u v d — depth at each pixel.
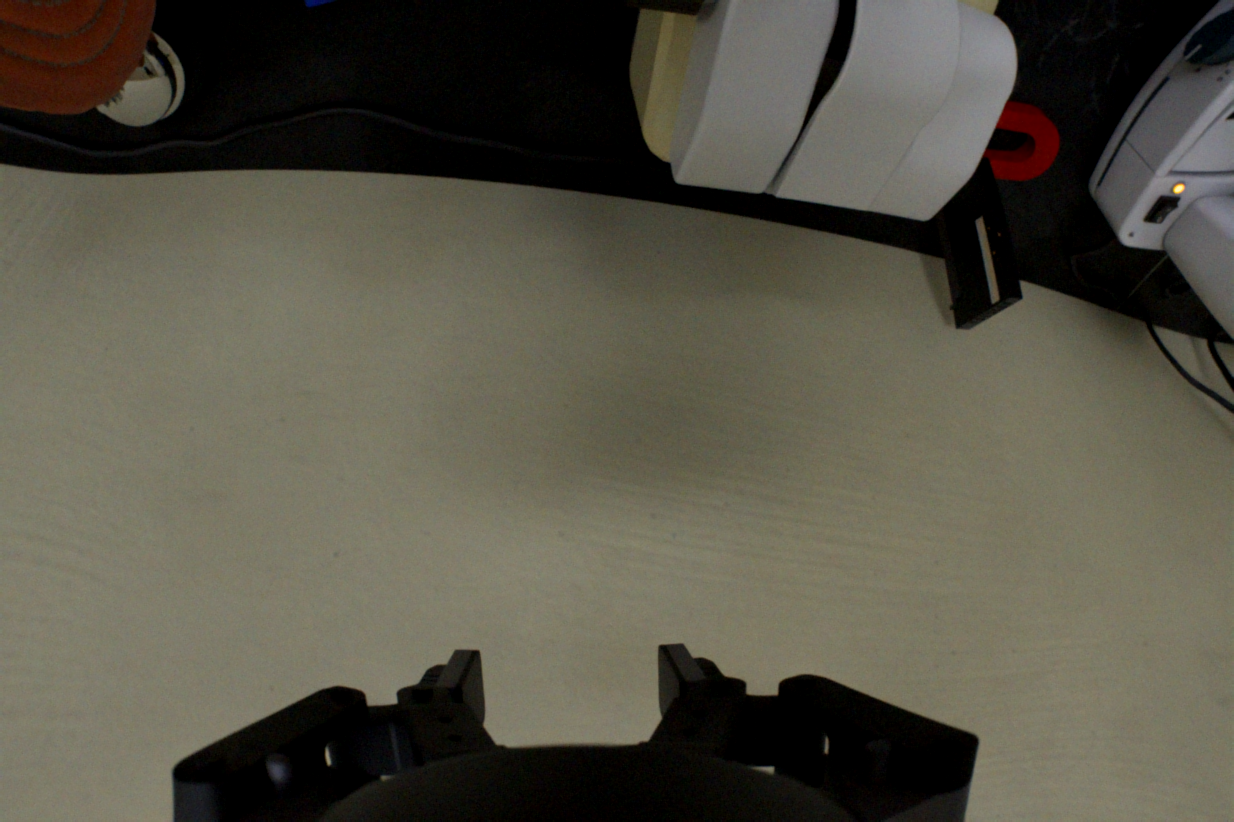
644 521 0.318
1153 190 0.332
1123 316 0.556
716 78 0.223
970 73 0.213
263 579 0.258
